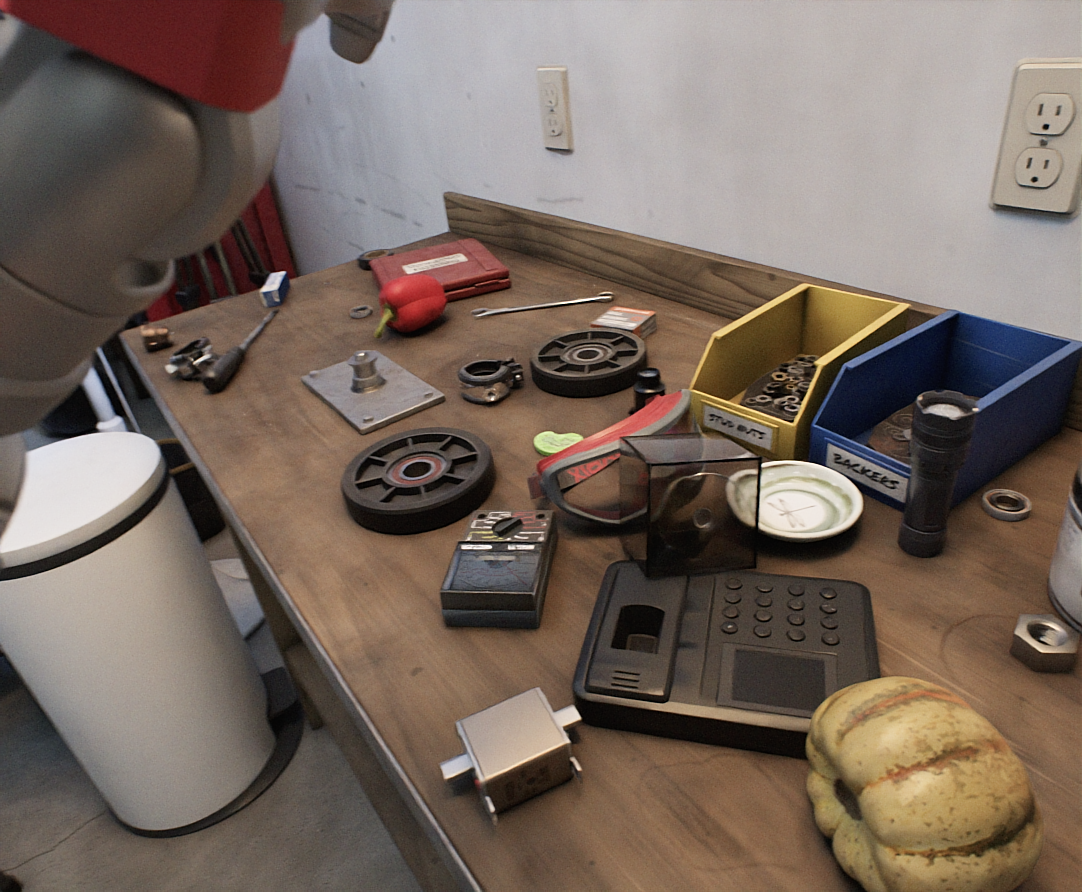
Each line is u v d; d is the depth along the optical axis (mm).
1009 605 468
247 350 1004
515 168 1186
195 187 169
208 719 1340
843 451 580
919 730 300
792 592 466
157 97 155
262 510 664
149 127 156
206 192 171
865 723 311
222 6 145
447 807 397
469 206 1306
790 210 795
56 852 1398
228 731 1385
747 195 834
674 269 945
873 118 682
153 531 1187
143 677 1224
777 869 348
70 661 1160
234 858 1347
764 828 366
